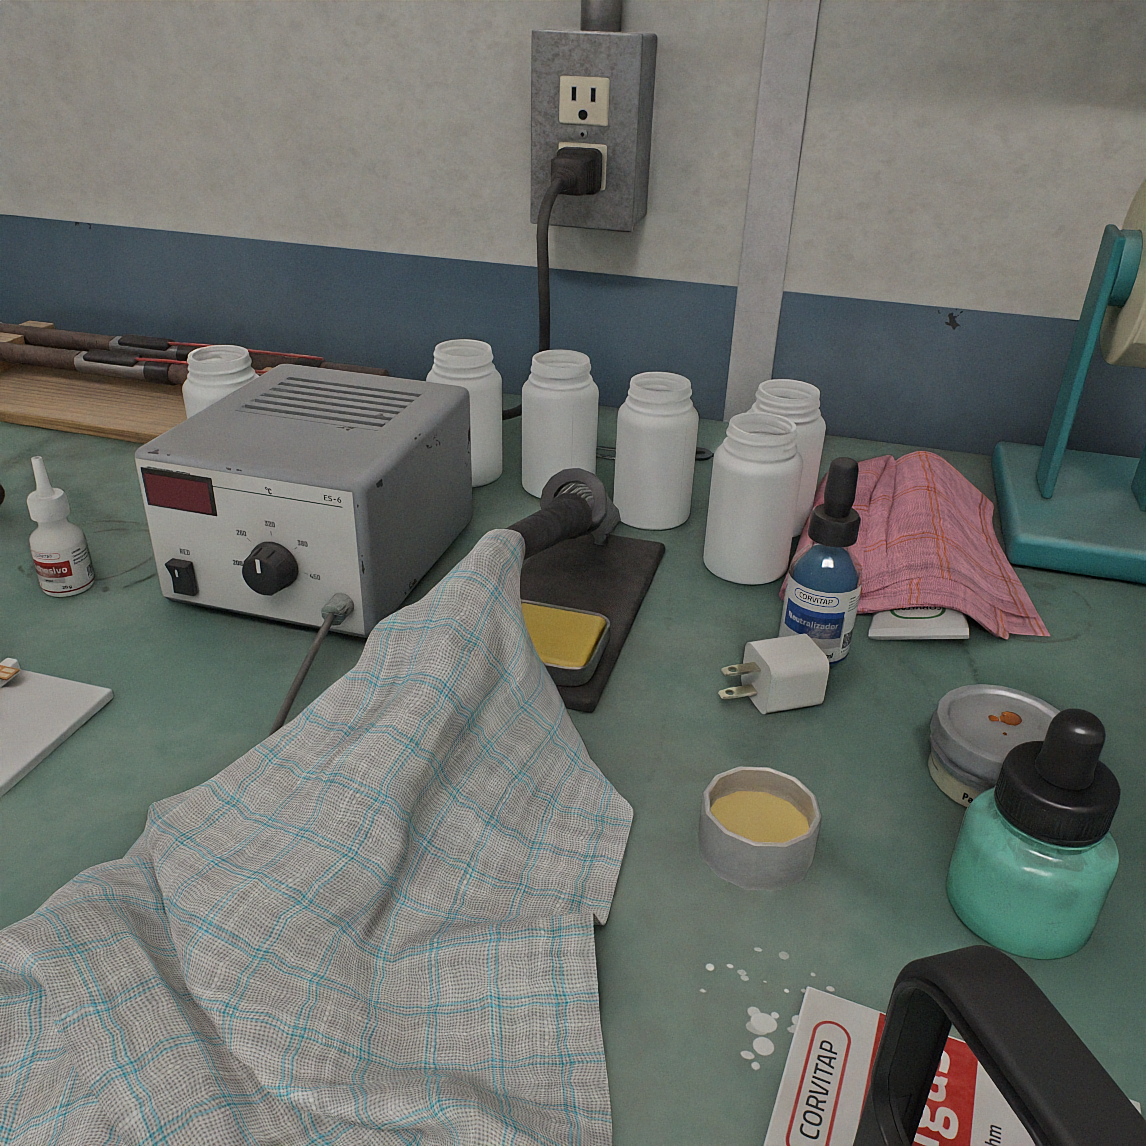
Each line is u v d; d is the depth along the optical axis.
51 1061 0.297
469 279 0.785
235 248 0.828
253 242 0.821
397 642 0.369
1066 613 0.550
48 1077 0.292
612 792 0.413
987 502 0.643
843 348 0.732
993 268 0.681
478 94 0.719
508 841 0.384
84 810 0.402
